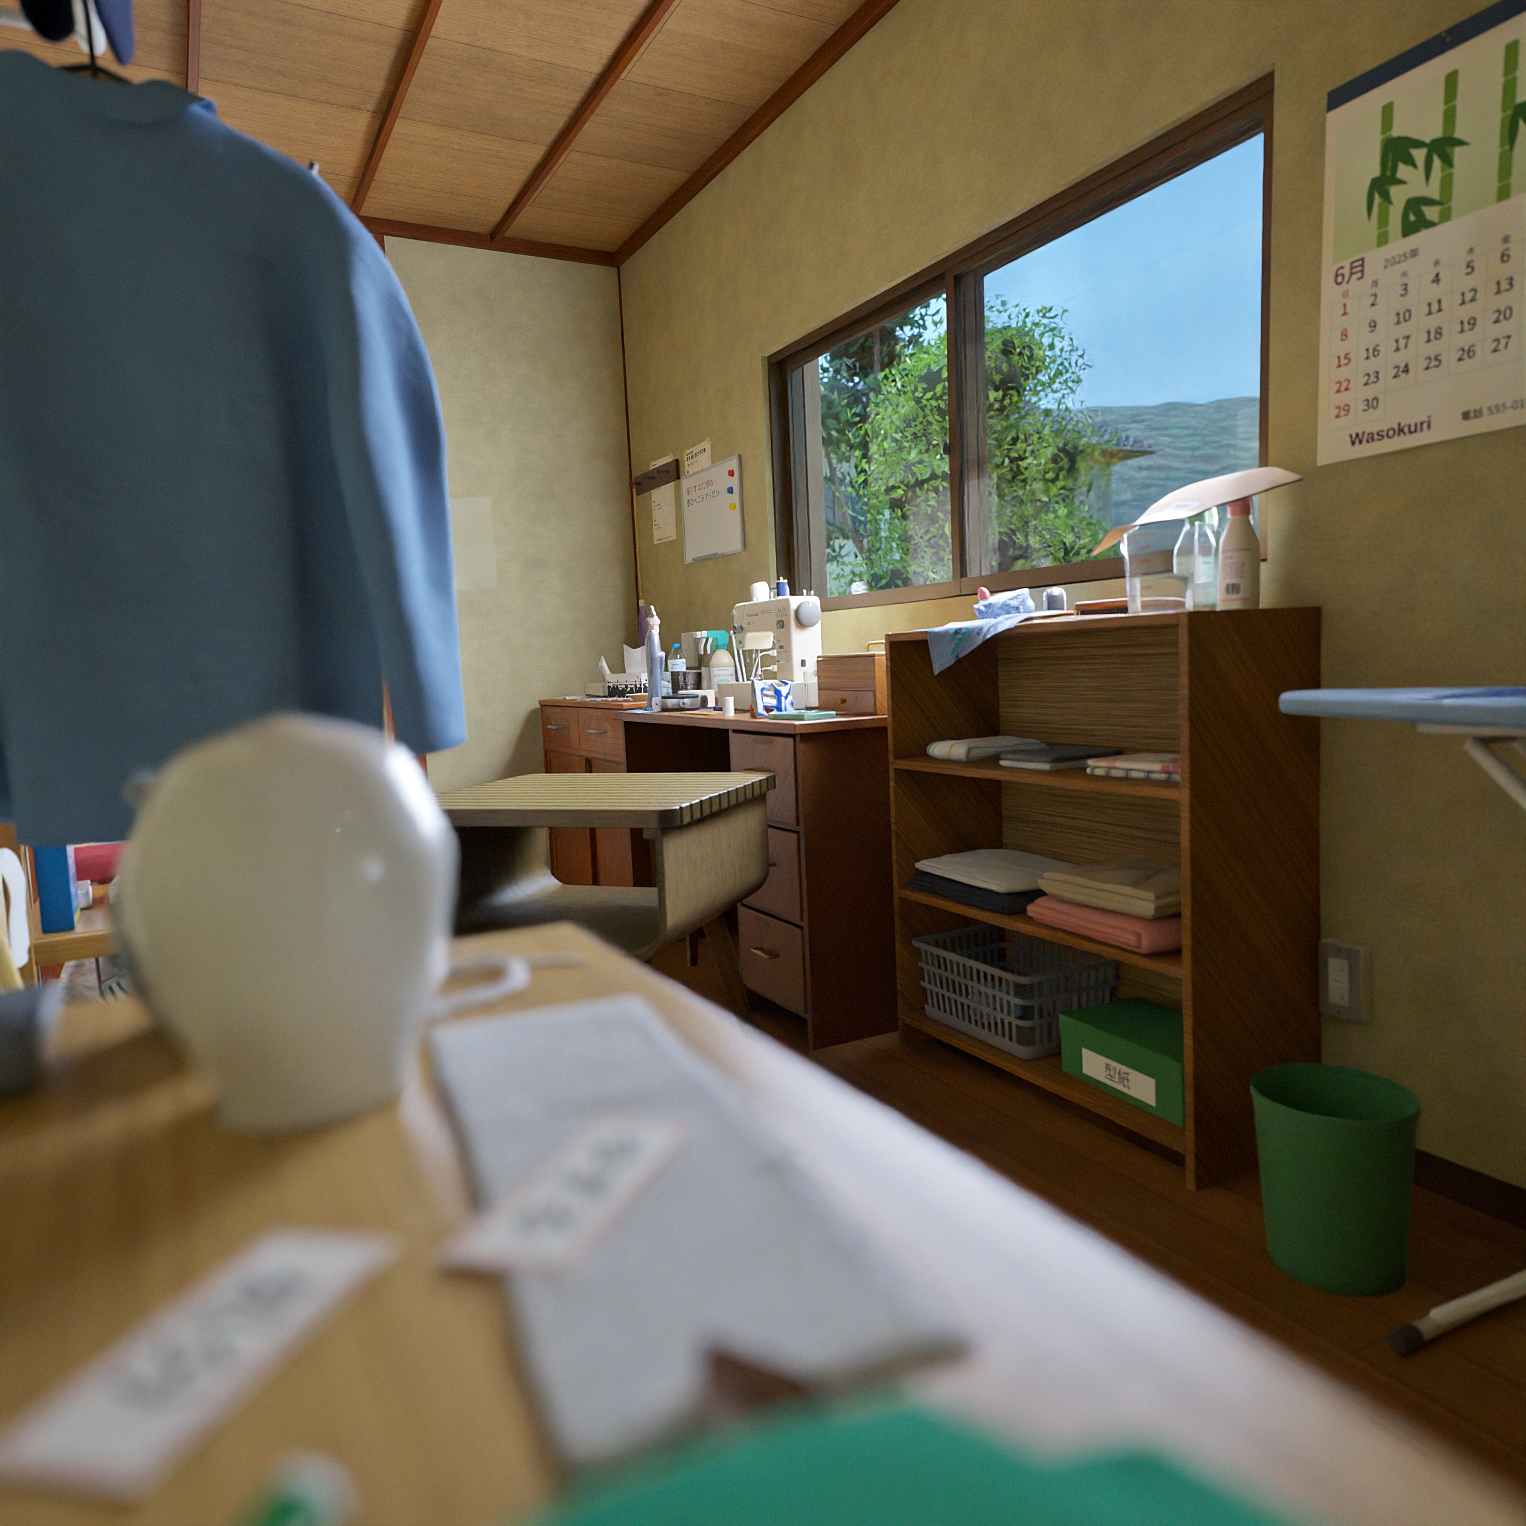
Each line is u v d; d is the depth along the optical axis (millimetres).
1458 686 1630
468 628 4086
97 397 1138
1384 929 1759
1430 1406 1266
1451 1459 1188
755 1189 334
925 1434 189
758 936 2611
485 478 4082
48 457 1109
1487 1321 1414
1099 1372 249
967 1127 2014
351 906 386
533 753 4229
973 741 2288
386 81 2974
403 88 2957
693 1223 315
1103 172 2160
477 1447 234
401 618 1265
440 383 3989
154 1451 238
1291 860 1810
